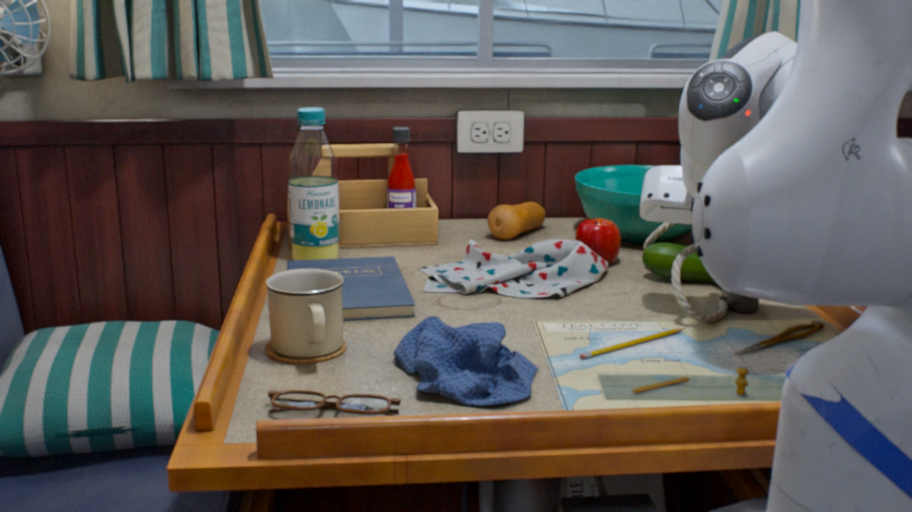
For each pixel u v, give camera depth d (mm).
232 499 1327
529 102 1674
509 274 1320
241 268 1706
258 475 836
